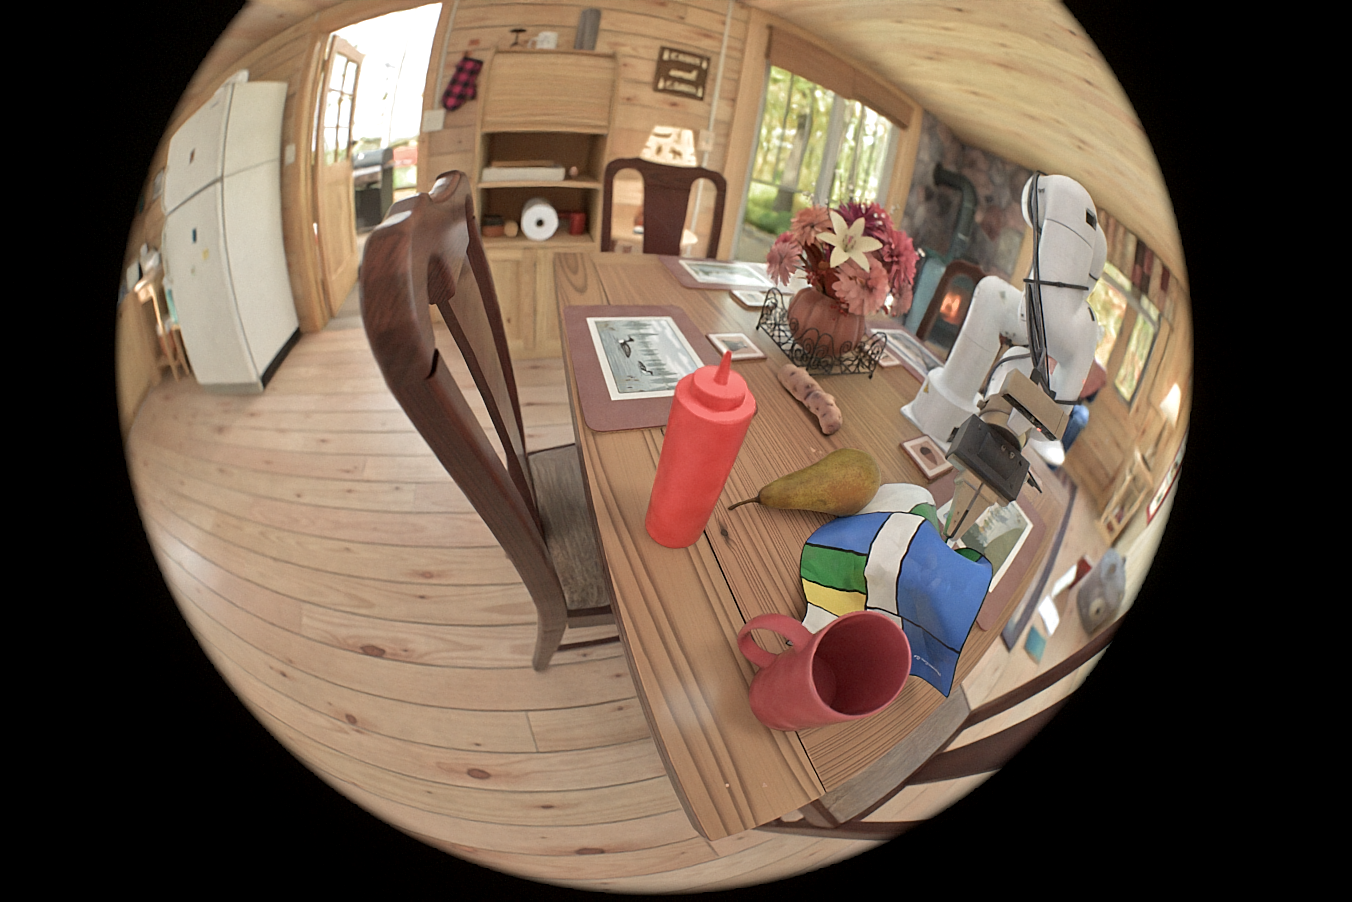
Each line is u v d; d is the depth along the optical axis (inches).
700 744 5.67
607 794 13.53
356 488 37.74
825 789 3.31
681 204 46.54
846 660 7.17
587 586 20.17
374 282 5.69
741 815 2.99
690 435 9.20
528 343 68.45
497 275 59.89
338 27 29.48
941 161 95.17
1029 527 11.37
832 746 4.93
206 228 20.77
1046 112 26.97
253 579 16.48
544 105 47.49
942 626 5.85
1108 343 44.65
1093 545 26.50
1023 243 79.18
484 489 9.23
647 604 9.94
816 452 17.14
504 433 15.46
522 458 19.59
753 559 11.79
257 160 29.81
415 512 38.35
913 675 6.51
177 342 27.44
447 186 12.30
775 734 5.79
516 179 55.77
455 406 7.68
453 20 42.11
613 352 22.00
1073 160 32.50
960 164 97.69
